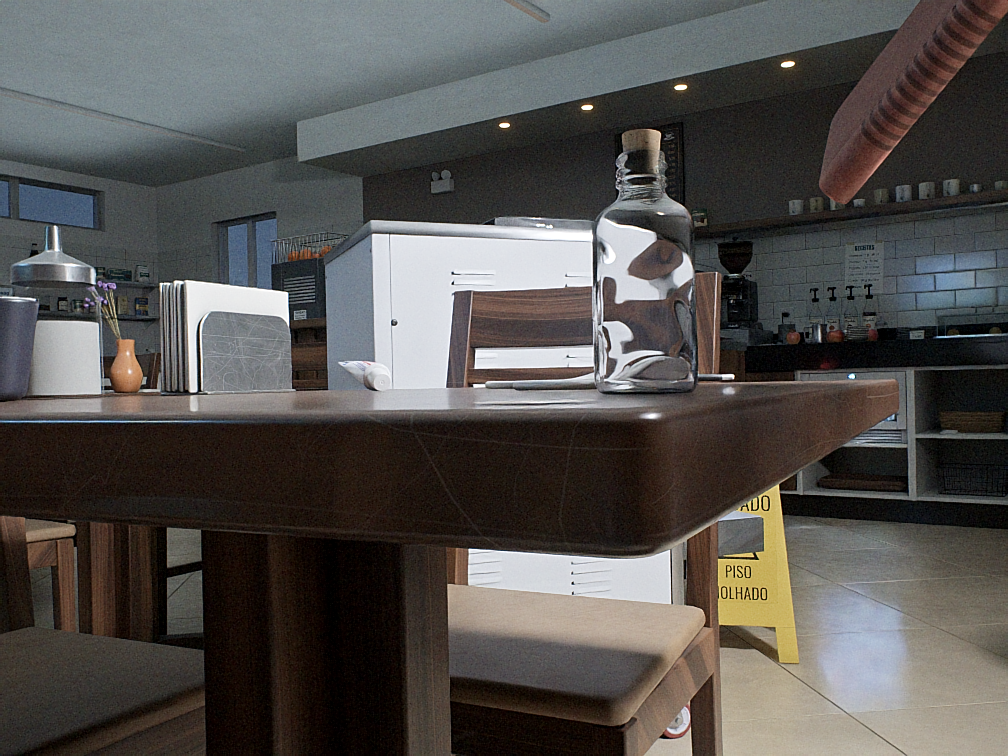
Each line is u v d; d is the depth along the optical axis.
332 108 6.592
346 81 6.013
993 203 4.838
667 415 0.197
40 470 0.270
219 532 0.631
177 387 0.844
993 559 3.686
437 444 0.209
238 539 0.624
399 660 0.641
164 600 2.703
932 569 3.526
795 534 4.367
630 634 1.066
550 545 0.198
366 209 7.463
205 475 0.241
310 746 0.645
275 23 5.027
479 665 0.962
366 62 5.667
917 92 0.746
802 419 0.353
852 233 5.309
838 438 0.452
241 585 0.623
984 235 4.922
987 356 4.345
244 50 5.419
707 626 1.197
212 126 6.978
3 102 6.289
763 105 5.593
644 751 0.927
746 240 5.667
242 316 0.888
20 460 0.274
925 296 5.093
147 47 5.337
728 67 5.013
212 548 0.634
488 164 6.766
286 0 4.730
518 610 1.189
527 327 1.388
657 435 0.192
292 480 0.228
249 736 0.622
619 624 1.110
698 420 0.216
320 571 0.658
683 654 1.077
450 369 1.415
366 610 0.653
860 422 0.548
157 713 0.876
